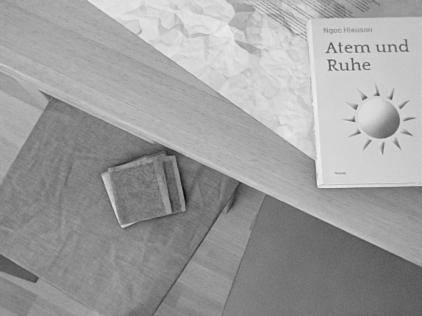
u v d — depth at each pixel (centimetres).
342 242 97.9
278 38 75.0
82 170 101.1
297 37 75.1
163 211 97.5
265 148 71.3
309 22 72.7
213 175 100.9
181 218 99.0
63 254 97.3
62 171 101.1
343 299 95.5
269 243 97.9
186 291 139.3
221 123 72.1
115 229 98.5
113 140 102.6
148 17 75.8
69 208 99.4
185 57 74.3
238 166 70.7
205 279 140.0
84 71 73.9
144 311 94.9
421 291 95.8
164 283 96.1
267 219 98.9
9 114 151.0
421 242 68.3
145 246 97.7
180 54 74.4
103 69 74.0
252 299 95.4
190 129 71.9
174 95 73.1
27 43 74.9
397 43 71.6
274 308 95.1
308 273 96.6
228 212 144.3
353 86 70.1
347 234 98.3
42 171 101.1
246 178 70.3
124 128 75.9
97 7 76.2
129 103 72.8
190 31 75.3
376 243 69.1
